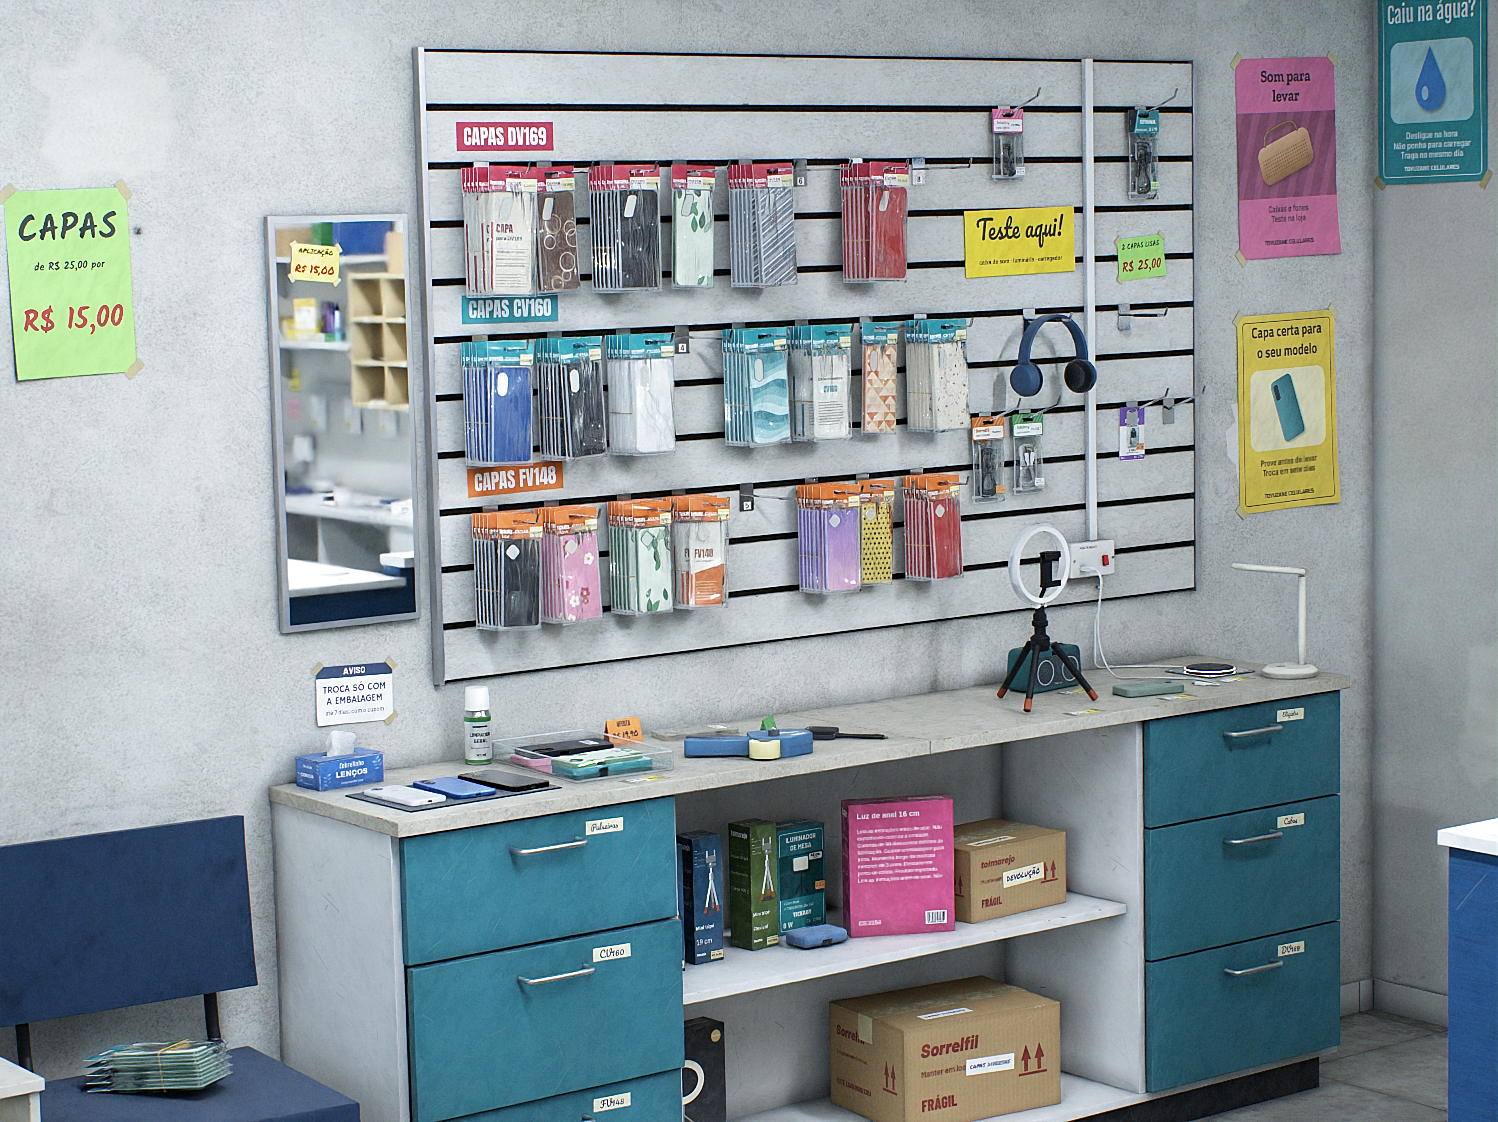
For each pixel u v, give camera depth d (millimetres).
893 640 6094
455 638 5467
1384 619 6894
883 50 5964
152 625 5135
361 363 5313
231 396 5189
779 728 5766
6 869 4893
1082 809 6094
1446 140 6637
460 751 5514
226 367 5180
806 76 5834
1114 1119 6055
